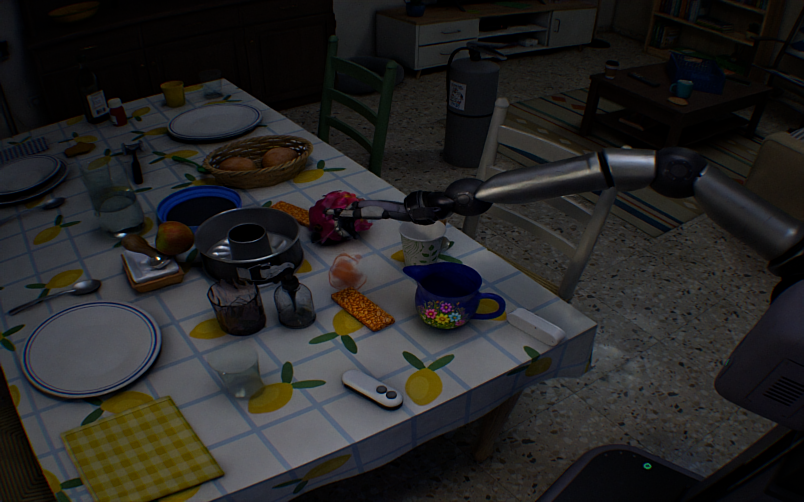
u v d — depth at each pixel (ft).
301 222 4.102
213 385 2.972
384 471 4.957
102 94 5.382
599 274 7.195
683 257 7.482
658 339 6.284
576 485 4.040
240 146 4.746
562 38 13.485
